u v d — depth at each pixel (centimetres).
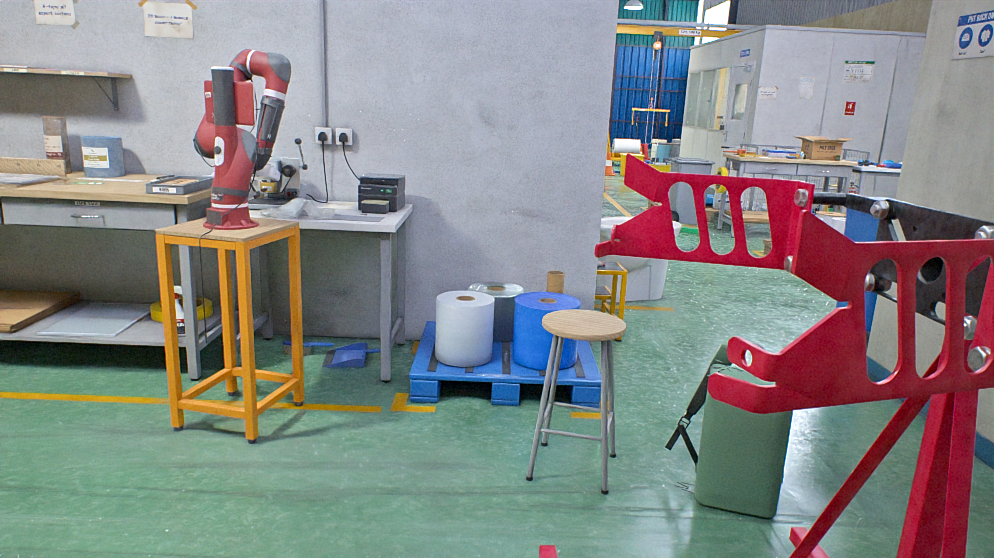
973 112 305.2
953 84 319.4
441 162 377.3
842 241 88.0
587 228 387.1
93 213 310.2
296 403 310.3
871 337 379.1
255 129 372.1
